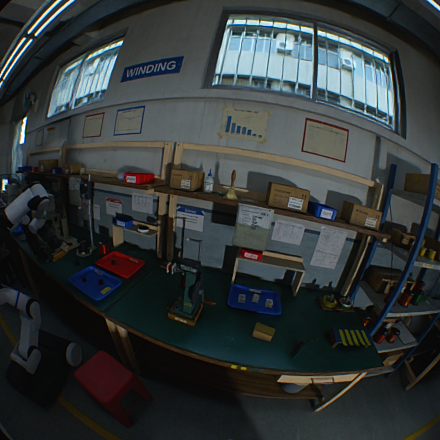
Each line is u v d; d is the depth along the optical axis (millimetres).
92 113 1229
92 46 1073
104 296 771
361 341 631
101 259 1082
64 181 1436
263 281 1268
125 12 865
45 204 558
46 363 539
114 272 1020
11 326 634
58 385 481
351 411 638
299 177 1079
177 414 702
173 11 848
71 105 1333
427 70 516
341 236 1108
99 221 1480
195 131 1127
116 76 1102
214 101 1052
